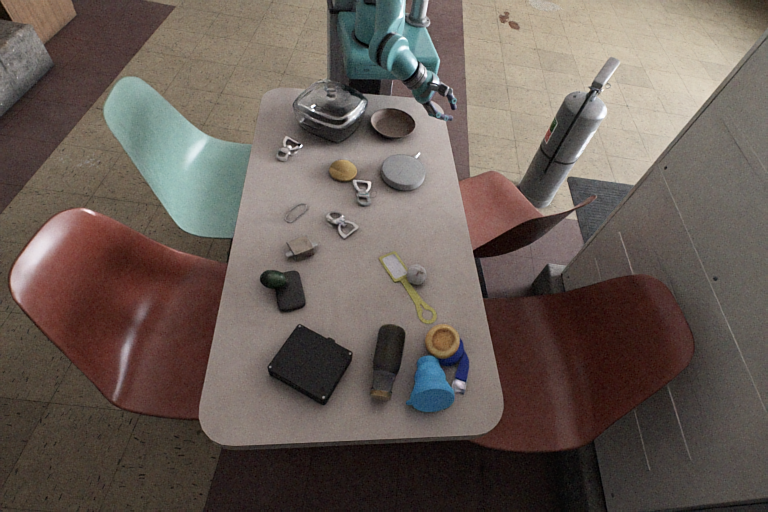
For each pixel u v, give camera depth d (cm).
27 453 133.1
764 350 85.8
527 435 113.3
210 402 80.7
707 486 94.6
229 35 287.2
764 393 84.6
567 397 121.2
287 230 107.0
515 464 151.3
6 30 218.5
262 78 264.1
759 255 89.8
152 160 130.6
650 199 128.1
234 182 153.9
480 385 90.1
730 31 412.5
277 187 115.0
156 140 134.2
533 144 262.8
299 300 94.5
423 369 84.3
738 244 95.3
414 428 83.1
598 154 266.1
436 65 131.2
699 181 109.5
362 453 146.5
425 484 143.5
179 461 137.5
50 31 257.2
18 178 194.2
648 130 290.0
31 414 139.5
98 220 100.0
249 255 101.1
